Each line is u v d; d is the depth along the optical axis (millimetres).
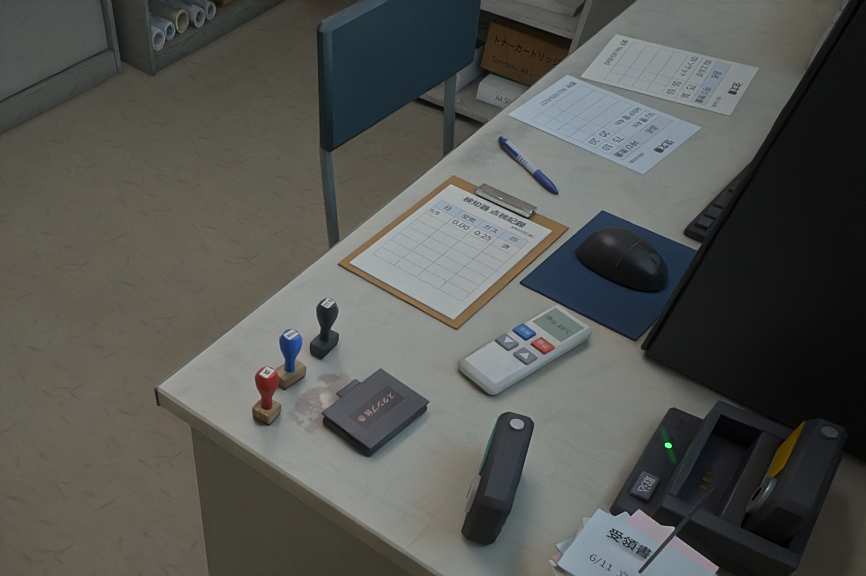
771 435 681
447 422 745
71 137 2337
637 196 962
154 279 1969
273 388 701
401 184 2224
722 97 1091
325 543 767
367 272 870
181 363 1795
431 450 724
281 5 2851
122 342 1833
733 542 620
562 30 2071
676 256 890
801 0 1252
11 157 2269
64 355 1804
